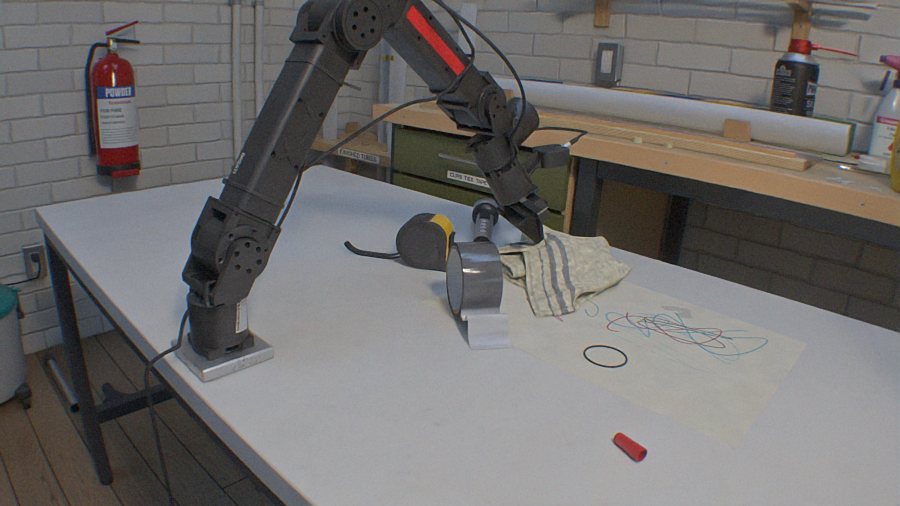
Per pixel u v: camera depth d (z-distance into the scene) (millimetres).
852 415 526
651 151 989
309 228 1033
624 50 1703
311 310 712
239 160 568
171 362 568
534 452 474
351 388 552
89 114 1695
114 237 922
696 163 939
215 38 2062
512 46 1974
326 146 2223
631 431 506
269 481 447
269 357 590
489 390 564
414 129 1499
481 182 1307
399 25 622
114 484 1286
